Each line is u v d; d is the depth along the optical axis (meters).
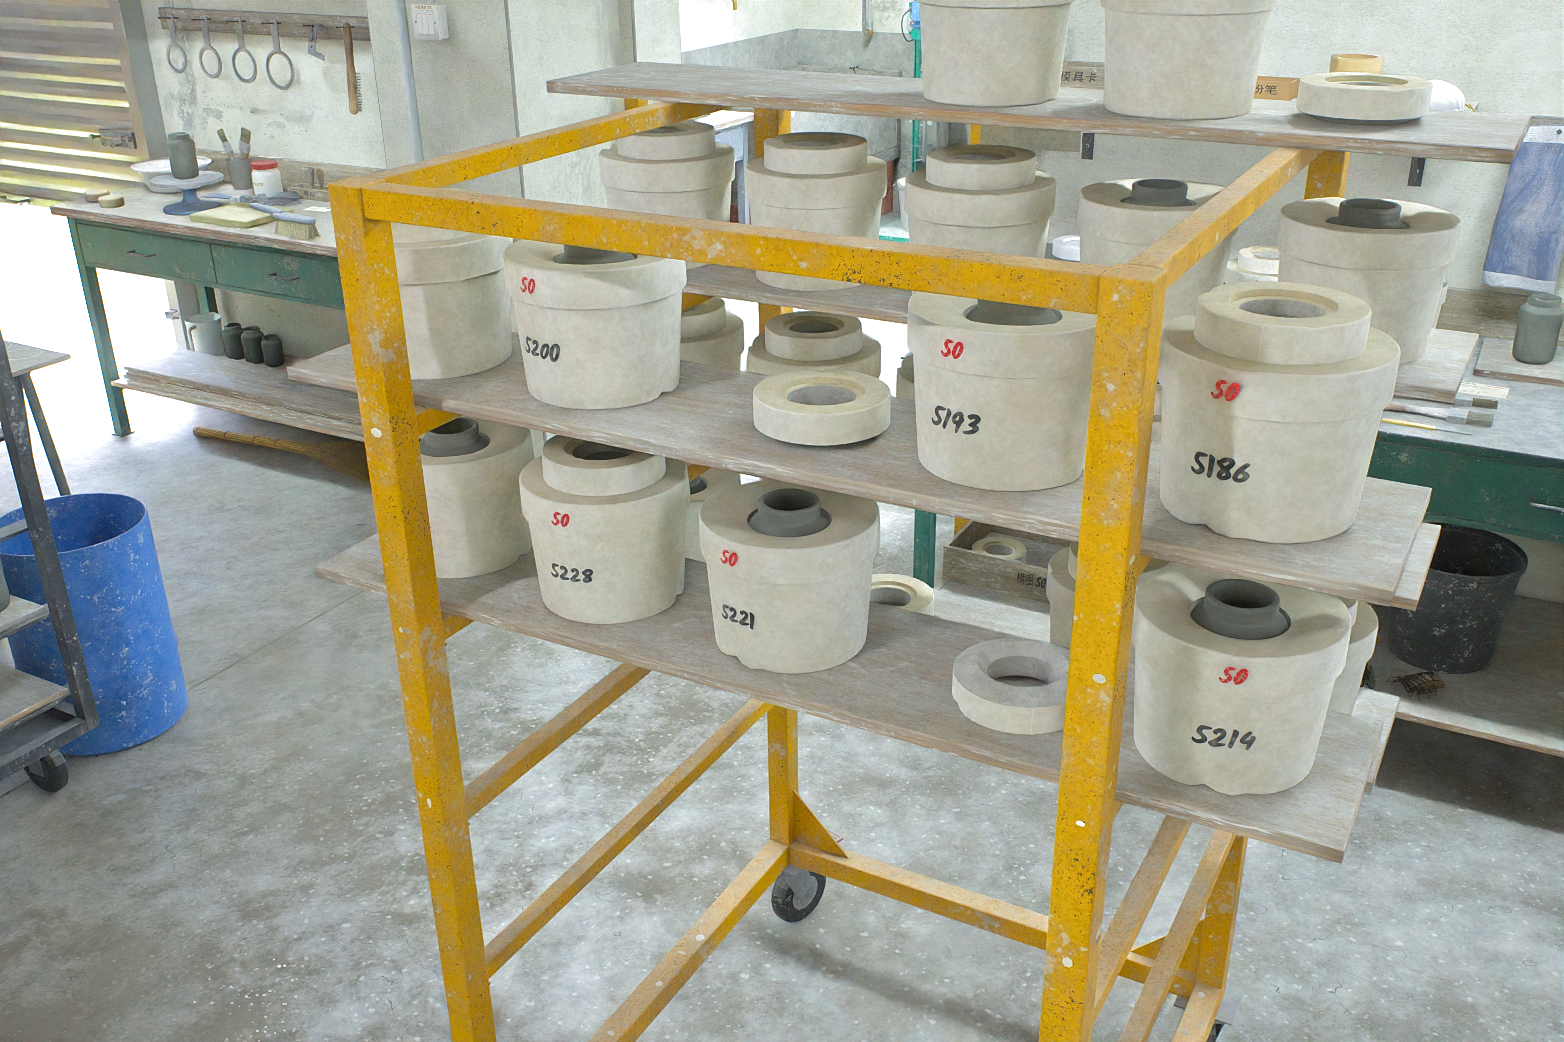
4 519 3.160
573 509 1.487
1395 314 1.521
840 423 1.330
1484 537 3.116
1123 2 1.526
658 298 1.427
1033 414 1.220
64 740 2.942
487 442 1.682
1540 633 3.204
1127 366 1.050
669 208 1.910
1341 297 1.162
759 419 1.367
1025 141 1.893
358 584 1.671
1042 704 1.339
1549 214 3.011
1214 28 1.499
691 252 1.203
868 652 1.494
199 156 4.963
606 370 1.438
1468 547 3.142
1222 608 1.244
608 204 1.966
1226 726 1.225
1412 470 2.724
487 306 1.547
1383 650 3.145
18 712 2.881
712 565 1.436
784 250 1.159
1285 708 1.213
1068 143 1.866
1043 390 1.210
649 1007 2.197
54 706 3.027
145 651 3.169
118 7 4.837
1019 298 1.076
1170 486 1.198
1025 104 1.647
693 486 2.158
